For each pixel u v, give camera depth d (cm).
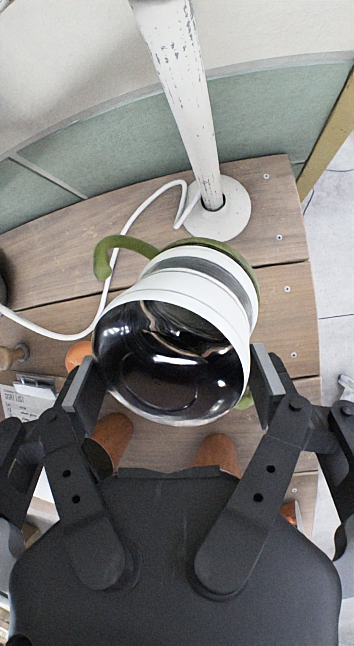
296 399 8.2
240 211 31.2
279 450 6.3
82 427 10.1
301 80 16.9
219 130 25.2
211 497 5.9
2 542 5.3
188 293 9.4
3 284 39.9
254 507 5.0
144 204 34.4
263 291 32.4
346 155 94.7
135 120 22.0
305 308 31.2
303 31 11.9
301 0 9.6
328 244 102.7
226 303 10.4
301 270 30.9
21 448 8.3
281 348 32.5
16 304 42.9
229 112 22.0
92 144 24.7
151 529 5.3
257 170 30.7
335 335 106.0
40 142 22.0
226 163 31.7
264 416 9.6
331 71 15.3
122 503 6.0
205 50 14.1
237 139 27.1
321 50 13.4
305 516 33.6
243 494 5.4
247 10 10.7
